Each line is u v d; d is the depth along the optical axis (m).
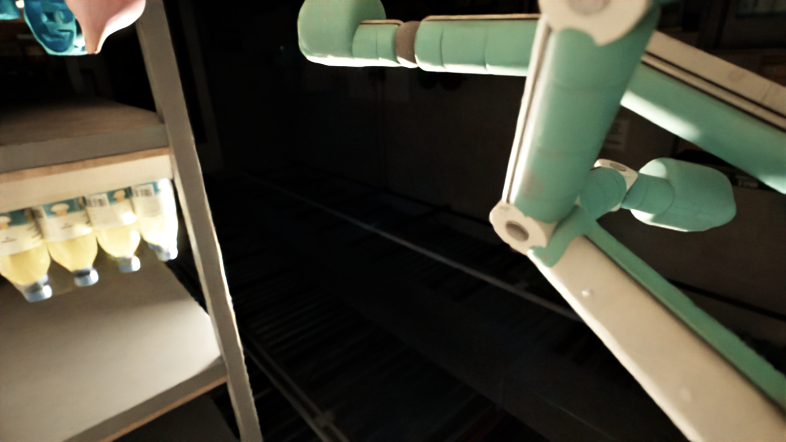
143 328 0.947
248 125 9.562
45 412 0.728
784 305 3.929
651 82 0.085
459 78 5.892
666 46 0.085
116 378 0.800
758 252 3.962
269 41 8.648
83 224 0.667
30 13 0.294
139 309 1.021
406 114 7.031
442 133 6.548
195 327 0.943
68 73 1.431
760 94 0.076
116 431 0.725
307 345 4.358
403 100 6.983
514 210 0.085
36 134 0.600
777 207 3.763
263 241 5.533
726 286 4.239
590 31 0.051
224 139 9.279
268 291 5.426
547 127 0.065
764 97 0.075
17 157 0.542
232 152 9.479
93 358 0.857
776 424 0.052
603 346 4.175
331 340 3.783
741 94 0.077
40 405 0.744
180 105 0.652
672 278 4.605
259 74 9.417
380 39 0.122
